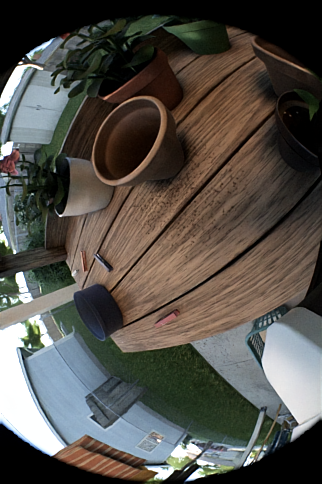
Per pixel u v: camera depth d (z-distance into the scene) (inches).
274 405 24.74
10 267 12.10
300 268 4.59
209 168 6.35
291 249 4.81
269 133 3.89
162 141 3.64
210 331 8.31
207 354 47.94
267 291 5.84
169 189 7.92
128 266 11.52
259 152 4.61
